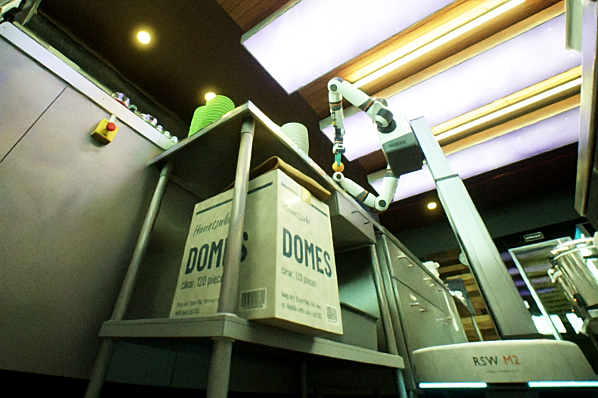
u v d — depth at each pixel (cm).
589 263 164.1
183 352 98.1
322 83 351.6
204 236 86.7
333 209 122.0
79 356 74.5
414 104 330.1
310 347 69.9
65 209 89.7
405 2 247.8
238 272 64.1
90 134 108.9
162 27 311.8
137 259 92.6
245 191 80.2
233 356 107.4
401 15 256.5
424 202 541.2
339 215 119.7
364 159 451.3
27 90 96.1
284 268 64.3
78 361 73.8
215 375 49.0
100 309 84.3
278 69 307.6
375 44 279.3
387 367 112.0
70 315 77.5
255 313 58.4
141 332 66.7
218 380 48.4
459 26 275.3
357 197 171.3
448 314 206.2
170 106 395.6
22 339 67.0
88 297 83.3
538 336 79.3
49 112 99.3
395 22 261.7
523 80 296.2
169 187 128.9
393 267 145.4
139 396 84.5
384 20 261.2
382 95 332.1
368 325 105.8
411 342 119.7
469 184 492.1
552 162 438.3
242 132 96.8
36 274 75.7
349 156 403.7
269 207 75.7
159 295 101.5
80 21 310.3
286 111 389.7
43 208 84.6
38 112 96.1
